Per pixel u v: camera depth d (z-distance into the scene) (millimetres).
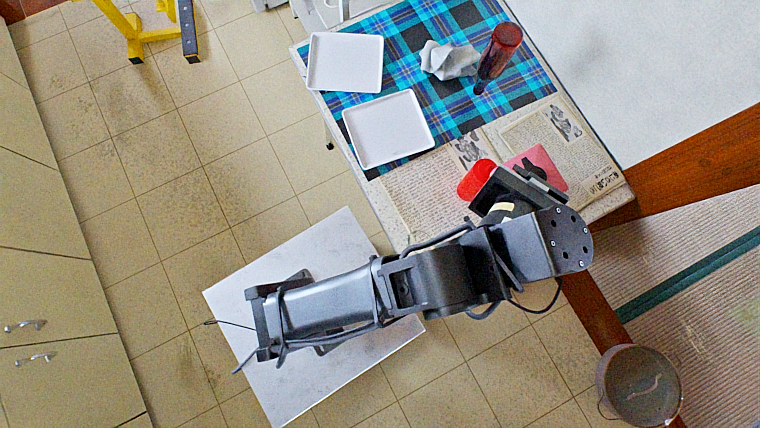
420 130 1033
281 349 457
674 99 809
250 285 936
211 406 1527
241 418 1519
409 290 379
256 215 1697
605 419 1535
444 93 1066
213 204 1706
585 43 949
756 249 1694
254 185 1727
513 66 1087
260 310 476
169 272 1638
